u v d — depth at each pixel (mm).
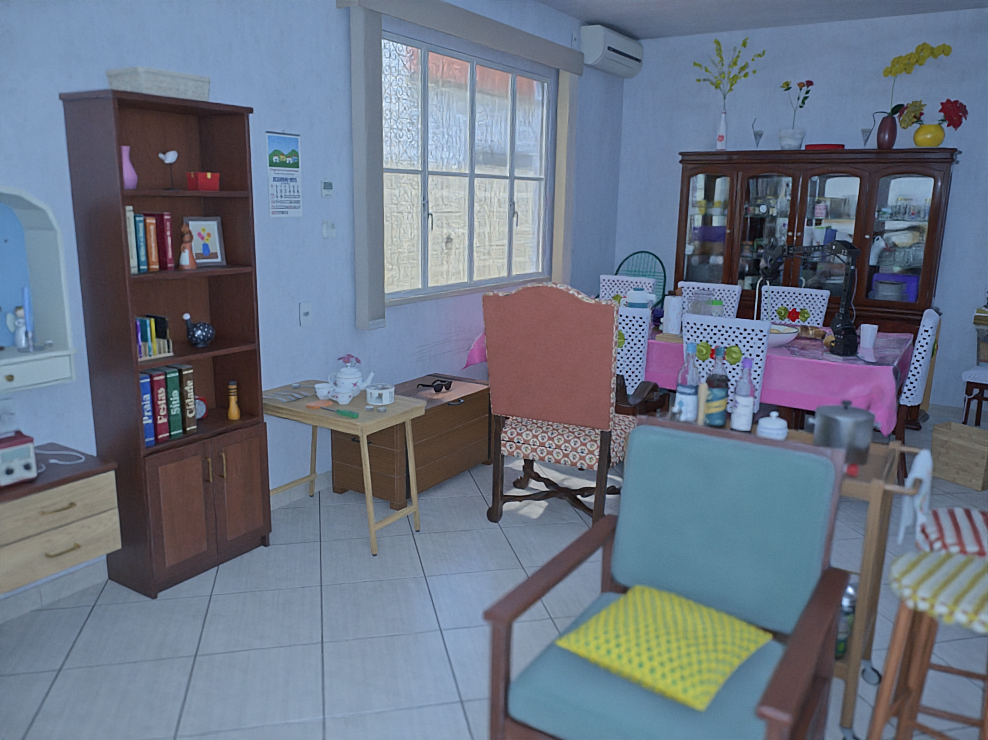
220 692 2465
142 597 3030
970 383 5231
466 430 4329
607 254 6894
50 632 2779
